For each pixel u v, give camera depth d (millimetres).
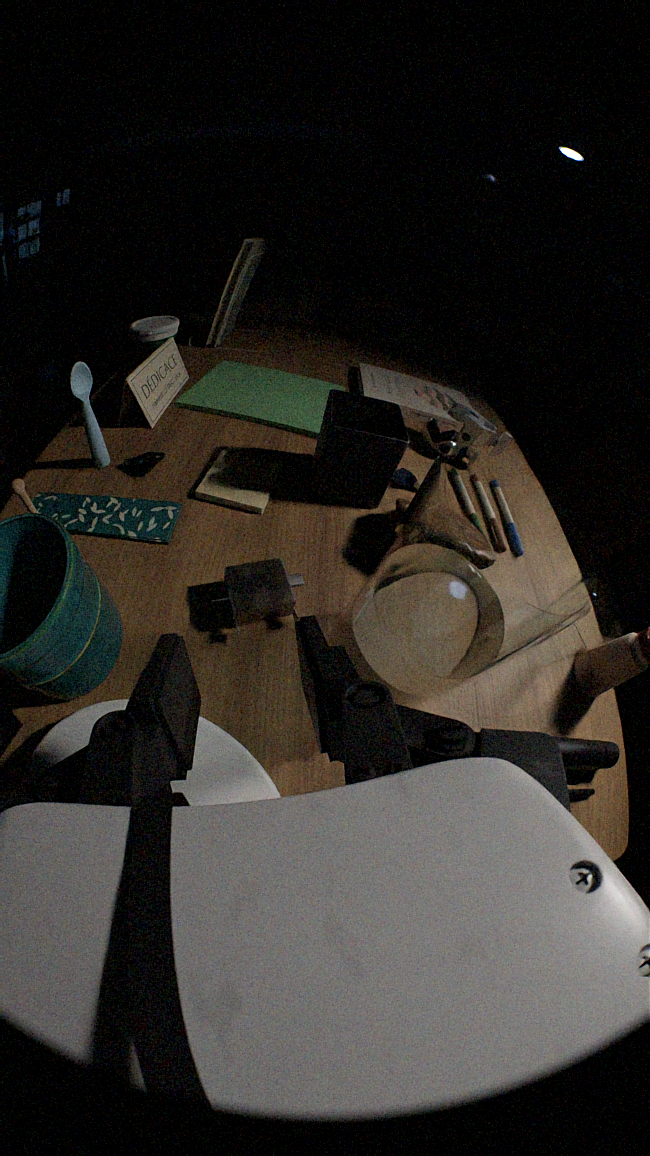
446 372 716
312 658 89
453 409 415
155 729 70
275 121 841
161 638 100
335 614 297
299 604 295
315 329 700
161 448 364
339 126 919
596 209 1150
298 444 414
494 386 1559
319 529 345
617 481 758
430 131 950
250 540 320
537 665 313
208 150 1060
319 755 230
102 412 385
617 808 228
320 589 308
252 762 189
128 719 68
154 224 1713
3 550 167
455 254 2399
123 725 64
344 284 2901
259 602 256
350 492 356
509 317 961
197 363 498
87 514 287
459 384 688
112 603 224
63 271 963
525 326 943
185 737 85
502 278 2541
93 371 1705
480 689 286
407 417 519
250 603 254
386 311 829
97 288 2171
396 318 847
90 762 51
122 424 377
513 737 63
